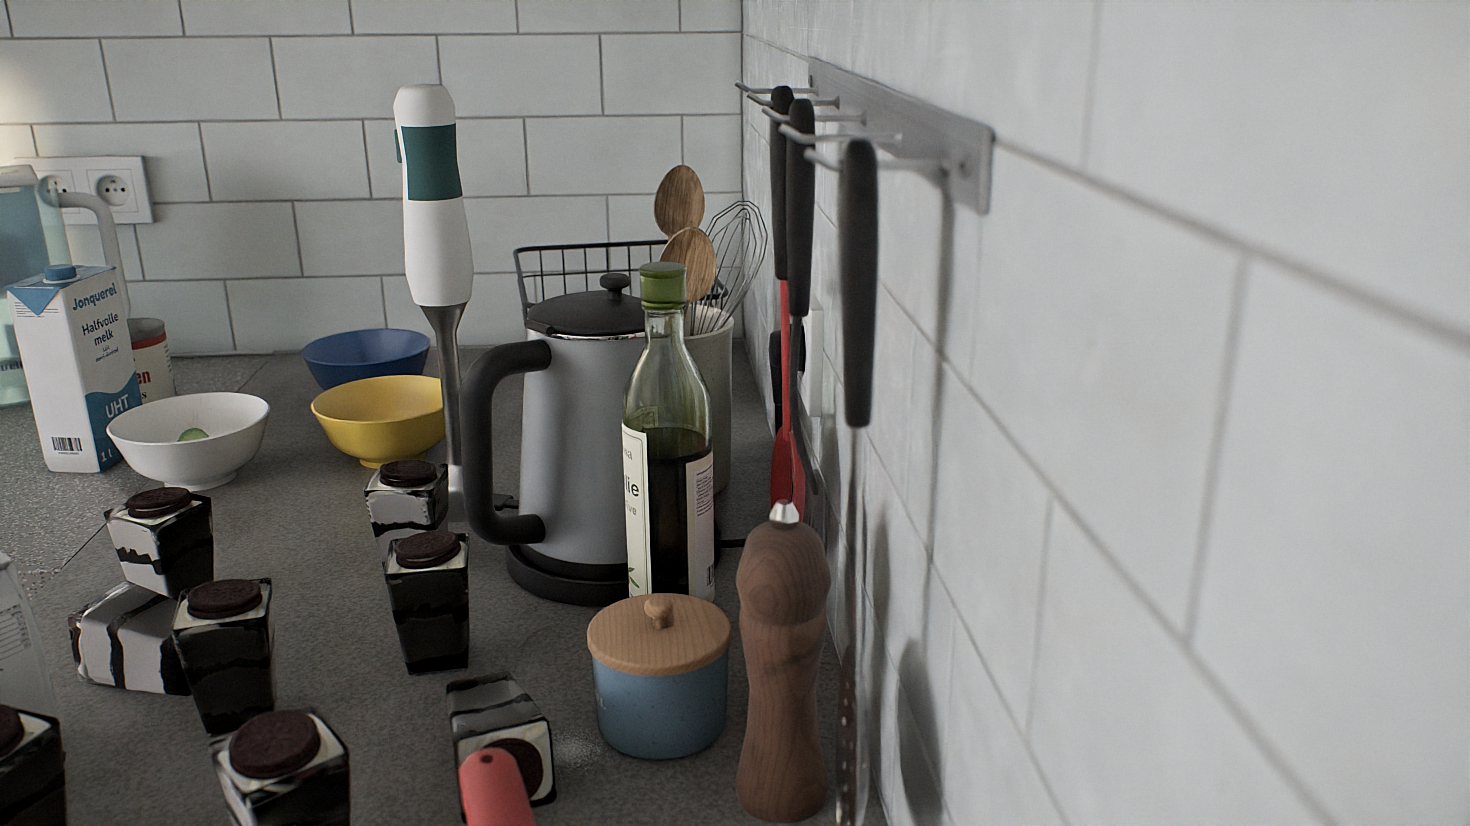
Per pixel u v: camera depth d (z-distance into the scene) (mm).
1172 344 288
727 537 1030
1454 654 189
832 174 800
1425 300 193
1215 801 273
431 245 980
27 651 695
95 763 734
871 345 496
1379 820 210
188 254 1506
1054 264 369
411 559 798
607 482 896
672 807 691
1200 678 279
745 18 1419
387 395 1254
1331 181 219
